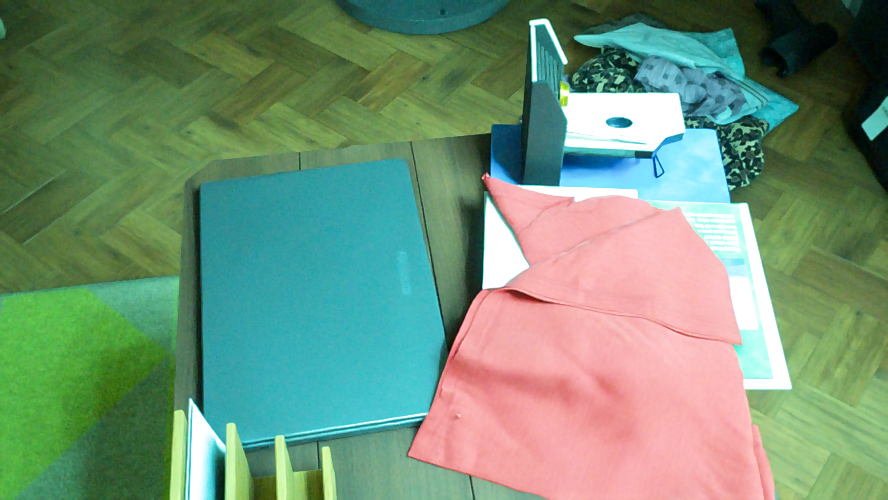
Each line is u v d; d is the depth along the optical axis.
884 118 2.144
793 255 2.044
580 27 2.579
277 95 2.401
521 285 0.840
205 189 0.996
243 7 2.648
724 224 0.948
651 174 1.001
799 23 2.471
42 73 2.464
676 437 0.808
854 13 2.597
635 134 0.948
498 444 0.817
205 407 0.823
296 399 0.828
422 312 0.889
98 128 2.324
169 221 2.120
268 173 1.039
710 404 0.812
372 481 0.798
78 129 2.322
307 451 0.817
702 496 0.777
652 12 2.621
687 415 0.810
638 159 1.015
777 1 2.514
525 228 0.901
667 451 0.804
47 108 2.374
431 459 0.809
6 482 1.699
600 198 0.919
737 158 2.155
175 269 2.029
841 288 1.984
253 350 0.862
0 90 2.420
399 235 0.953
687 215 0.956
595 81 2.241
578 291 0.849
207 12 2.634
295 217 0.969
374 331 0.875
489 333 0.832
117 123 2.335
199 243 0.973
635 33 2.462
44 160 2.251
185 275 0.946
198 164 2.239
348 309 0.892
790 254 2.046
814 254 2.046
